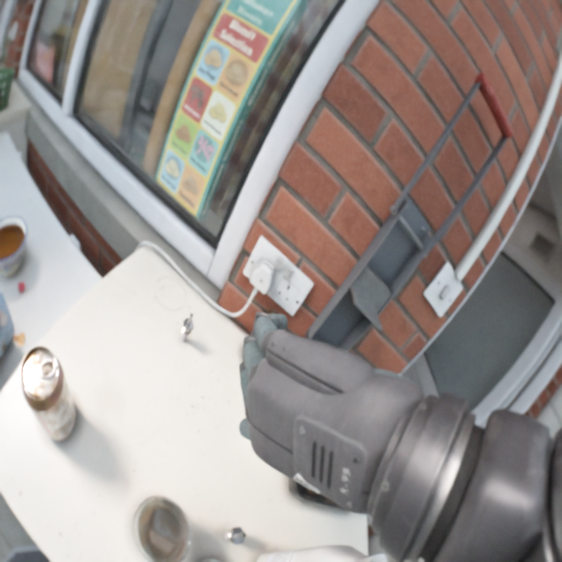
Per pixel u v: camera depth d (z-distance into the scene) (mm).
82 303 301
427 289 438
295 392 109
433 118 311
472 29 205
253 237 465
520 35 148
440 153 333
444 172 345
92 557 114
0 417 93
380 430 79
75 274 354
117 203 501
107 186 504
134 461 238
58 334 238
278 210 435
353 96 329
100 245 546
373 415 83
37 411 115
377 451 76
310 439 97
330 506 346
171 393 346
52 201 507
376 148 359
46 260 303
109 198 488
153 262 486
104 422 236
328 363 104
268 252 463
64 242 361
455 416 60
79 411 213
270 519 311
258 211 445
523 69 184
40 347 141
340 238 441
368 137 354
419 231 398
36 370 127
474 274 407
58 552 79
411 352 519
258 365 135
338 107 342
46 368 139
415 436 66
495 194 327
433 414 65
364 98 327
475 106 273
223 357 471
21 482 84
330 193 406
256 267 471
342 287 462
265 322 146
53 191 490
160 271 486
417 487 53
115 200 501
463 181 340
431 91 291
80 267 372
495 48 201
